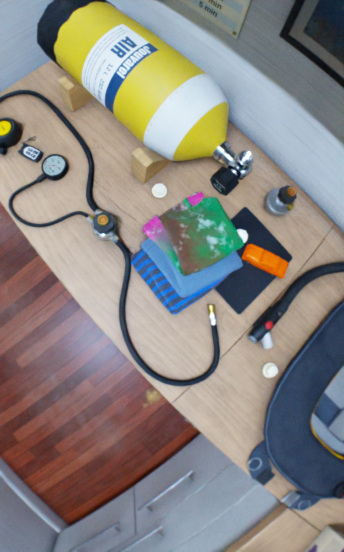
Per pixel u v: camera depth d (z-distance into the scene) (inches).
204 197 28.26
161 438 47.13
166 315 24.69
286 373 21.88
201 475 32.40
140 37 24.26
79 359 52.62
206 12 24.12
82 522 36.05
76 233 27.12
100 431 47.49
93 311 24.70
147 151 26.76
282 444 19.13
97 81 25.48
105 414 48.81
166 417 48.74
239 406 21.74
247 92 27.13
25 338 53.65
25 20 30.27
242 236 26.26
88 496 42.02
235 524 19.94
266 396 21.99
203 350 23.61
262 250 25.62
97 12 25.44
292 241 27.12
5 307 55.67
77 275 25.77
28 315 55.32
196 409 21.72
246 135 31.29
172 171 29.49
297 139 25.76
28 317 55.17
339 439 19.19
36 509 37.84
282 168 29.88
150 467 44.80
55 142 30.42
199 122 22.56
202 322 24.48
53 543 32.30
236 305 24.88
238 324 24.40
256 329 23.25
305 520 16.86
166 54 23.65
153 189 28.50
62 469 44.12
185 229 26.69
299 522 16.73
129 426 48.01
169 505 29.65
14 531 29.62
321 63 18.13
